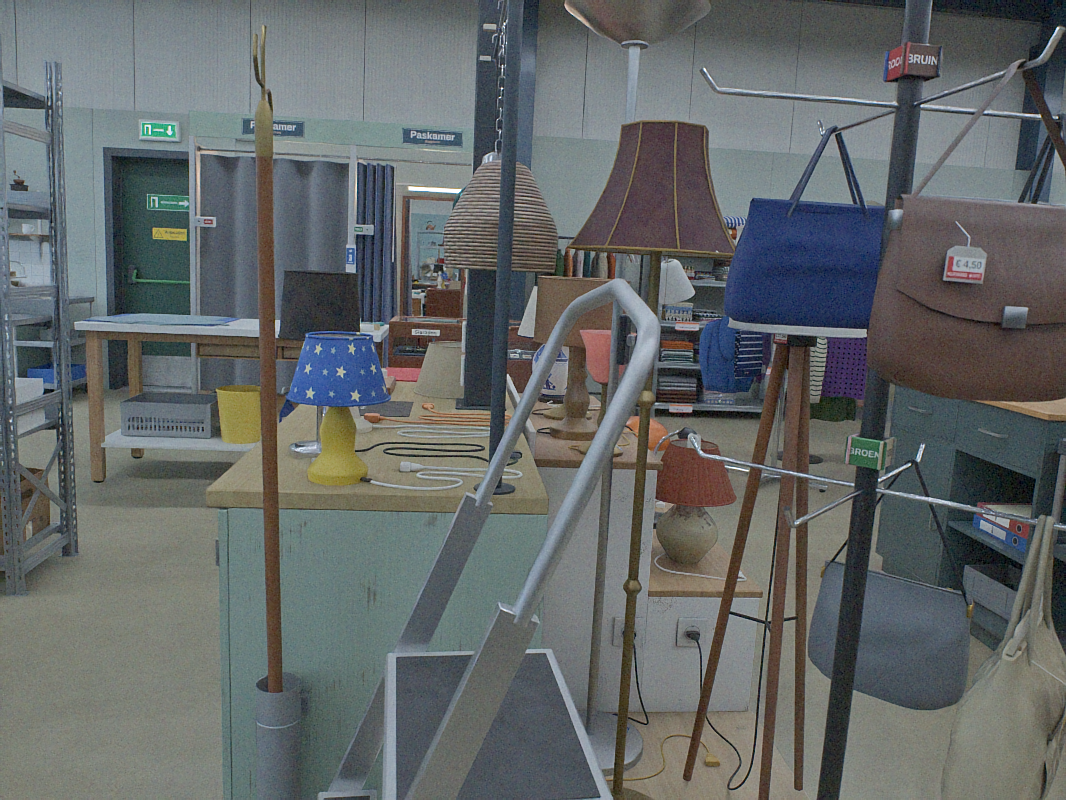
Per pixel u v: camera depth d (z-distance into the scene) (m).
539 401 3.157
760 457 1.822
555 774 0.979
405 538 1.538
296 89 7.414
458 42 7.478
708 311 7.664
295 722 1.485
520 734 1.060
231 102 7.380
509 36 1.446
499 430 1.555
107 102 7.282
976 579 3.178
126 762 2.081
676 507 2.514
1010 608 2.996
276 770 1.481
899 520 3.585
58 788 1.963
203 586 3.214
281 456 1.758
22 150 7.150
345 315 1.722
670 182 1.524
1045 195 7.913
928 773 2.209
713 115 7.794
